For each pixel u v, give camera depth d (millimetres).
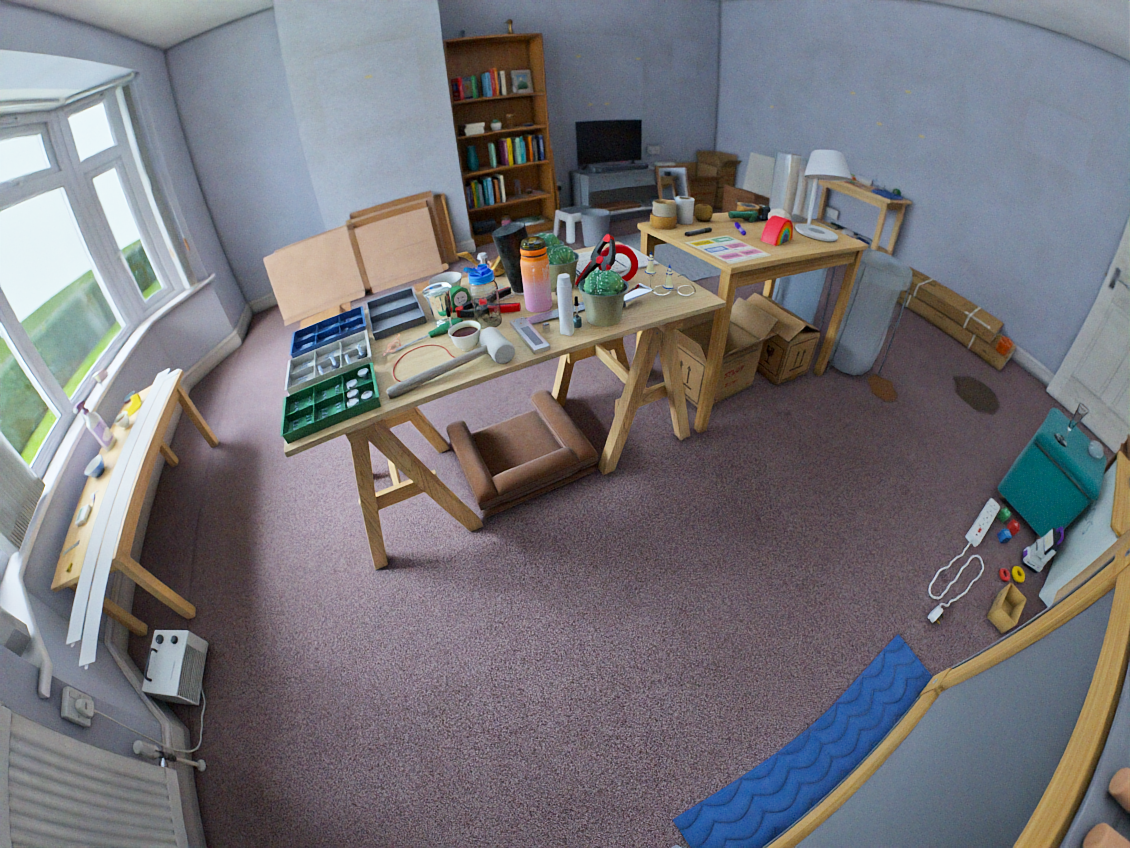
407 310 1221
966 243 2081
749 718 912
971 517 1236
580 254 1436
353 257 2720
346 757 860
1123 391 1160
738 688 976
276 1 1347
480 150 3069
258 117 2048
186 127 1766
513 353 969
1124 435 1197
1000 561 1073
